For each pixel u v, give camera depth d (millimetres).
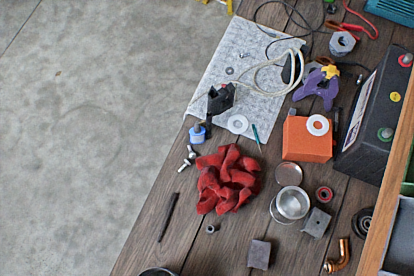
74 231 1750
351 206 899
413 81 577
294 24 1073
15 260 1701
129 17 2159
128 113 1956
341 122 972
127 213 1783
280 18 1079
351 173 904
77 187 1821
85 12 2168
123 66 2049
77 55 2069
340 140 941
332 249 865
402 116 562
